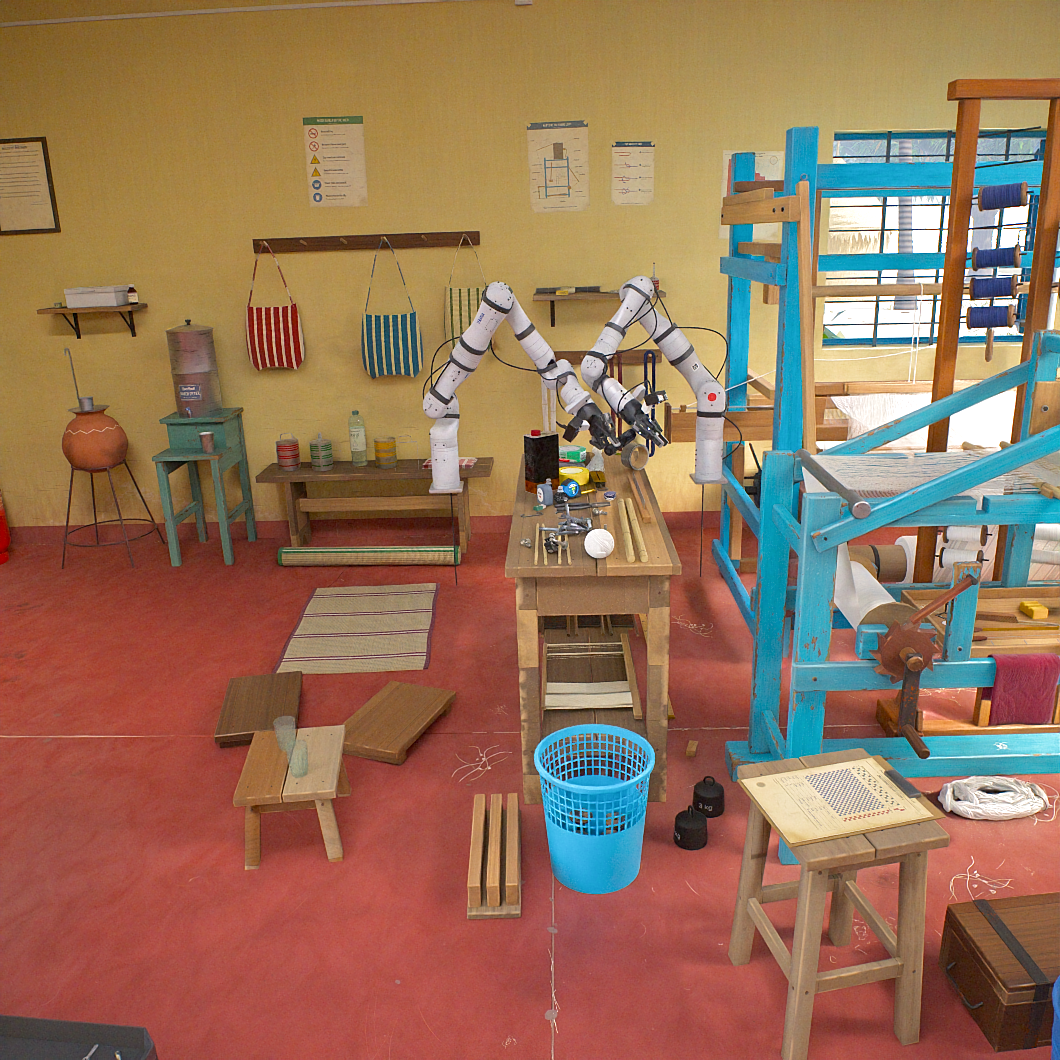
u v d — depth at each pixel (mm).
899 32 4214
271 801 2318
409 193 4484
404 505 4773
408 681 3369
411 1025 1879
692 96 4322
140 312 4687
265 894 2277
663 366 4724
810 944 1678
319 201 4501
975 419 3429
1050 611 2430
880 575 3075
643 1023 1868
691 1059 1779
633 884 2278
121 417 4861
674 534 4907
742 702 3144
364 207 4508
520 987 1970
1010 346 4655
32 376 4800
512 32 4250
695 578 4279
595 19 4226
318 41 4276
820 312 4623
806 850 1620
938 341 2468
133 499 5003
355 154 4430
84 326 4714
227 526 4584
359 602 4112
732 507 3955
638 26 4232
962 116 2271
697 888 2256
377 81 4327
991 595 2522
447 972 2017
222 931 2154
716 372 4728
